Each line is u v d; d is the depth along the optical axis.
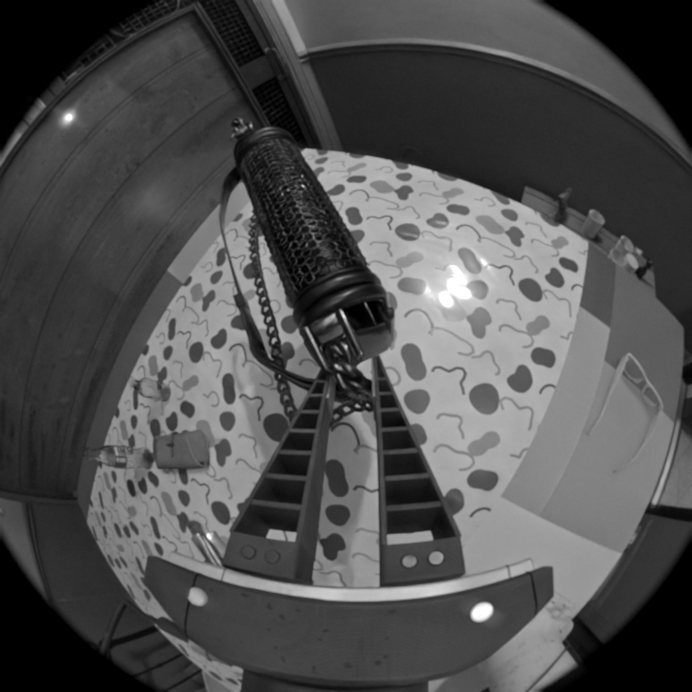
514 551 0.262
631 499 0.208
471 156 0.902
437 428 0.358
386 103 0.846
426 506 0.070
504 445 0.324
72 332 0.431
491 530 0.287
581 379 0.315
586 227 0.679
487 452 0.328
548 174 0.720
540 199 0.797
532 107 0.500
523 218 0.424
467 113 0.703
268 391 0.438
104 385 0.575
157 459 0.423
